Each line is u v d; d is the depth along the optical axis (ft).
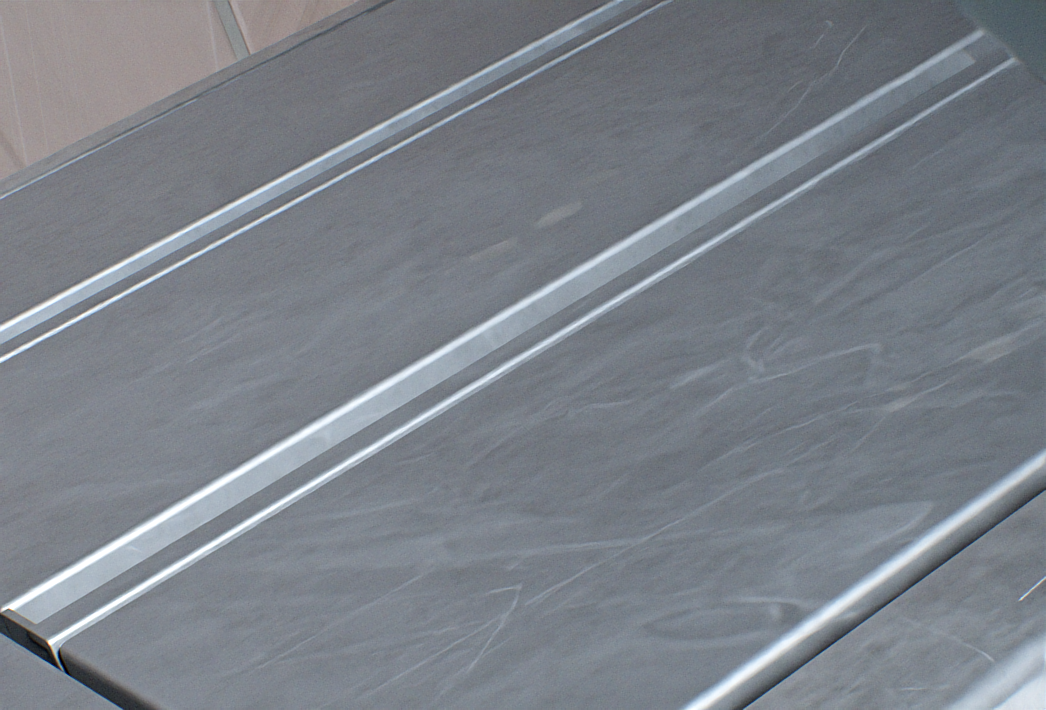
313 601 2.051
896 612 1.589
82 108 4.249
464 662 1.870
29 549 2.355
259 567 2.147
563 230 2.682
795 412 2.078
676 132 2.862
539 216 2.750
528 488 2.114
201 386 2.609
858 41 2.950
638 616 1.847
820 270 2.342
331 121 3.399
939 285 2.219
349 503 2.208
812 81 2.869
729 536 1.915
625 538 1.970
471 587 1.980
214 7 4.365
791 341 2.214
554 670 1.814
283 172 3.250
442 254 2.741
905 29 2.932
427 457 2.245
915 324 2.160
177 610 2.122
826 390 2.097
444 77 3.415
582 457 2.135
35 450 2.597
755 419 2.091
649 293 2.432
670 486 2.028
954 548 1.829
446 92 3.367
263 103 3.612
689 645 1.783
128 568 2.320
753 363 2.197
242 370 2.612
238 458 2.392
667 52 3.170
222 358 2.667
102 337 2.868
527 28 3.508
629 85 3.093
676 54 3.149
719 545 1.907
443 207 2.892
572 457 2.142
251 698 1.930
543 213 2.755
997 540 1.630
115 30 4.263
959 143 2.528
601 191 2.759
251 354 2.649
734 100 2.900
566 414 2.230
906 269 2.277
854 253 2.353
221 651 2.022
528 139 3.026
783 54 3.000
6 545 2.384
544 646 1.852
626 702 1.740
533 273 2.591
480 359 2.420
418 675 1.875
